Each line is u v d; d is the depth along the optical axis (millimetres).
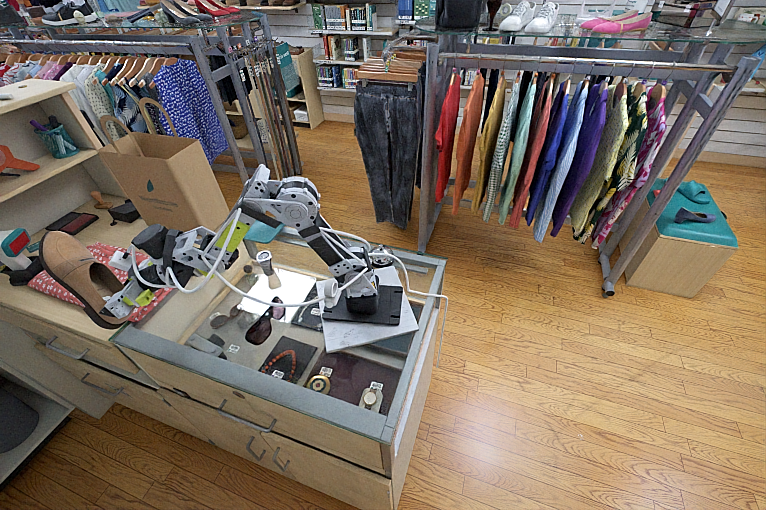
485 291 2155
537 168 1827
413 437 1321
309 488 1418
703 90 1511
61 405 1606
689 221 1867
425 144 1864
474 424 1577
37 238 1231
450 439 1535
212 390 905
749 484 1367
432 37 1975
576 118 1433
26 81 1153
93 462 1519
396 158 2056
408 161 2026
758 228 2490
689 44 1441
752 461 1424
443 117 1545
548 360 1796
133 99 2206
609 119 1499
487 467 1449
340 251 779
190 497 1410
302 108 4049
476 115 1774
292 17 3592
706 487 1366
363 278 815
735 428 1520
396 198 2258
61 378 1458
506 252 2407
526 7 1559
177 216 1163
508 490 1386
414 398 1019
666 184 1607
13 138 1145
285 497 1398
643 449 1474
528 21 1626
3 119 1112
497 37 3110
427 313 932
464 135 1561
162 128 2141
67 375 1479
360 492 1058
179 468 1490
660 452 1463
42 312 976
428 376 1420
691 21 1454
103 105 2162
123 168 1076
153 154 1198
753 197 2768
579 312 2010
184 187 1063
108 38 2596
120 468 1498
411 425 1116
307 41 3706
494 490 1388
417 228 2640
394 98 1819
